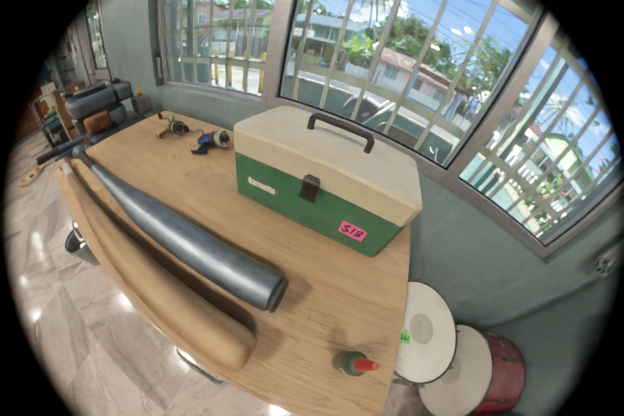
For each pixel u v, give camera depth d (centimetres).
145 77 55.3
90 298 62.0
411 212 25.5
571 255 31.8
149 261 20.4
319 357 22.7
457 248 57.3
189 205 34.2
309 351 23.1
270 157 29.0
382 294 31.9
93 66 70.2
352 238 34.6
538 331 49.1
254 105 53.3
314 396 18.8
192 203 34.7
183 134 51.0
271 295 22.2
